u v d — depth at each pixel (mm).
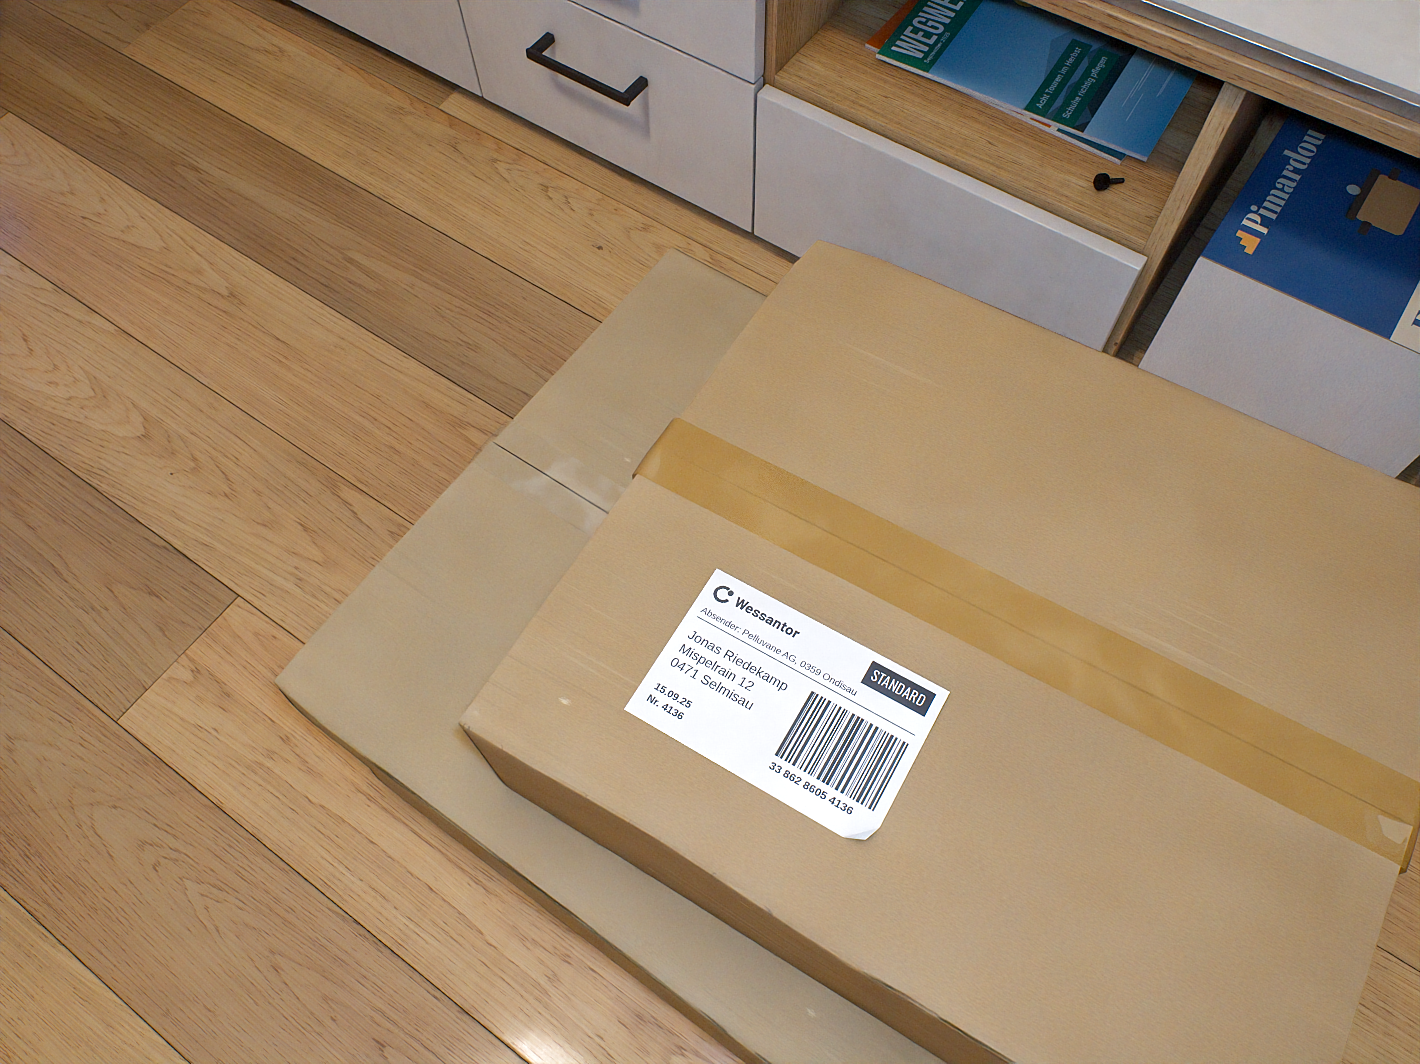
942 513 638
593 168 1338
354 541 1099
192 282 1266
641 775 569
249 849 956
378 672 746
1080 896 536
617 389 854
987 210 990
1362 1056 860
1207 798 557
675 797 563
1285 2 766
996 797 560
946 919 532
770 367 692
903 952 525
